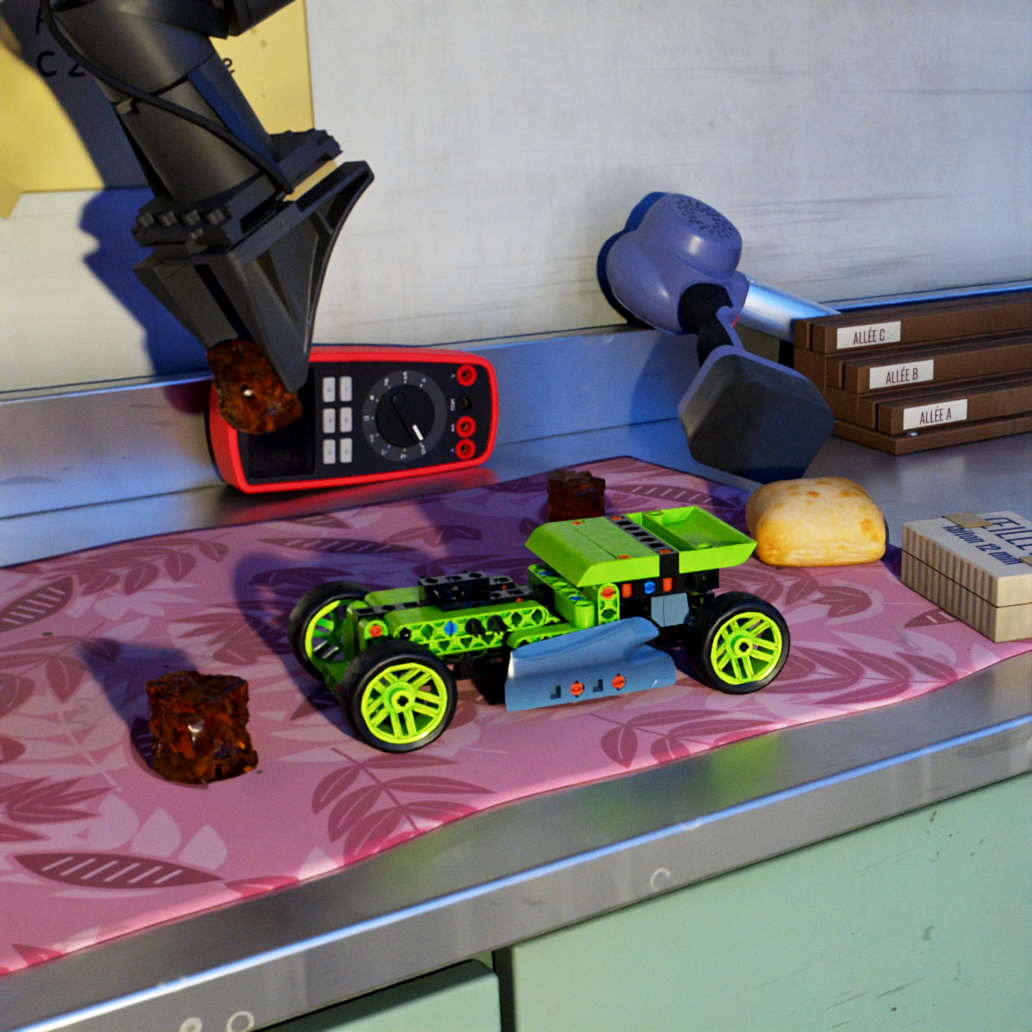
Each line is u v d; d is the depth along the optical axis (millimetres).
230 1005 679
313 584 1055
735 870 839
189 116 942
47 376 1171
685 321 1335
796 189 1506
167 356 1216
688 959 832
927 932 931
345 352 1212
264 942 690
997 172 1642
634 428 1415
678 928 823
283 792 806
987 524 1085
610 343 1392
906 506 1253
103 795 796
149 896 715
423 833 778
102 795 796
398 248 1299
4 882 722
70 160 1145
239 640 970
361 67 1248
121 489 1186
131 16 923
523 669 873
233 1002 680
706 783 835
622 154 1394
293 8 1207
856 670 967
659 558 901
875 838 889
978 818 933
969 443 1416
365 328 1300
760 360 1249
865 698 931
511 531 1162
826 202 1529
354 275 1284
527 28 1318
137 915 702
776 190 1494
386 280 1300
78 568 1061
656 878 794
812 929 878
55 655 940
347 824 779
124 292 1188
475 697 913
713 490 1263
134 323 1197
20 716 868
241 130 964
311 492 1224
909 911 919
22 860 739
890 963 920
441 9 1273
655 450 1358
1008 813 947
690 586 922
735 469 1257
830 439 1409
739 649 920
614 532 931
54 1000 648
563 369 1372
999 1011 986
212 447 1217
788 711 912
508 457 1324
